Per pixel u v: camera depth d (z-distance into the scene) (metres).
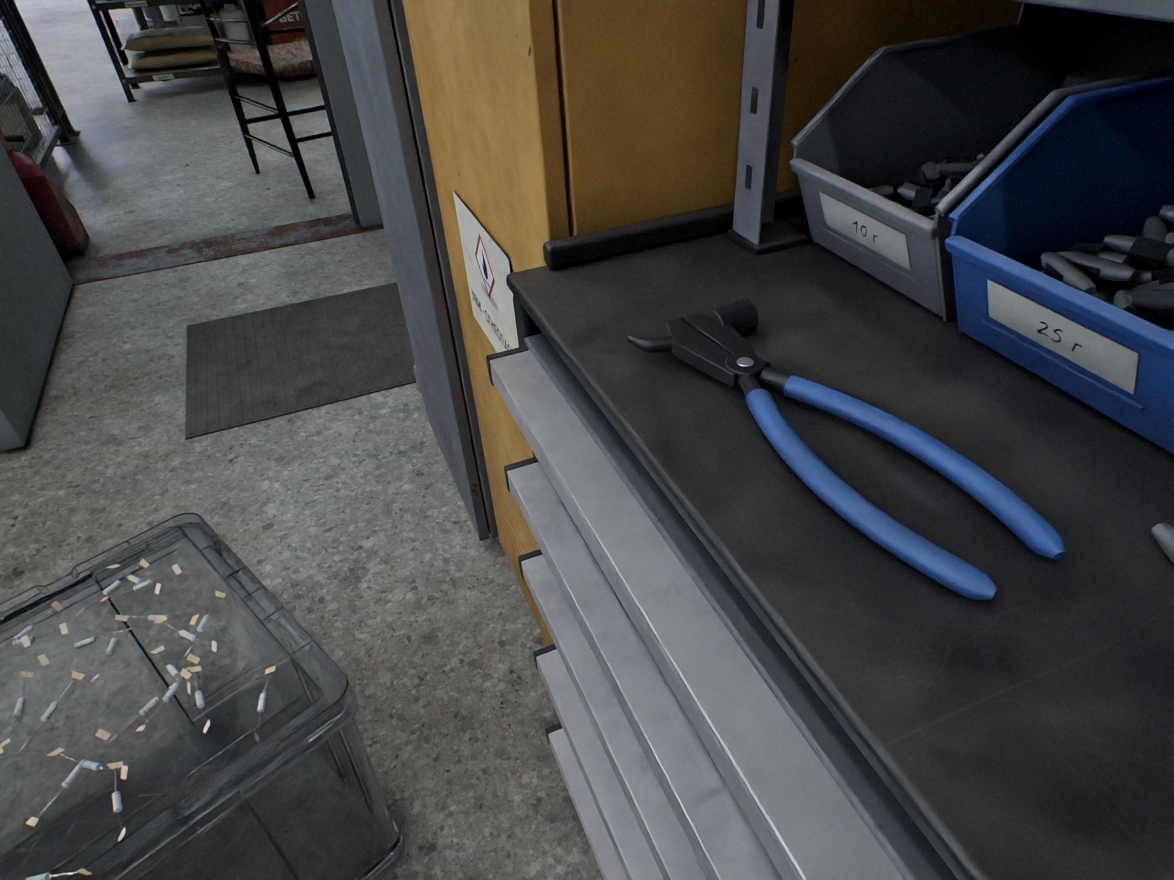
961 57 0.528
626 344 0.464
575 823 0.980
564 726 0.682
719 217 0.580
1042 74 0.562
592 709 0.539
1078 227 0.444
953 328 0.461
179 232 2.665
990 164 0.407
